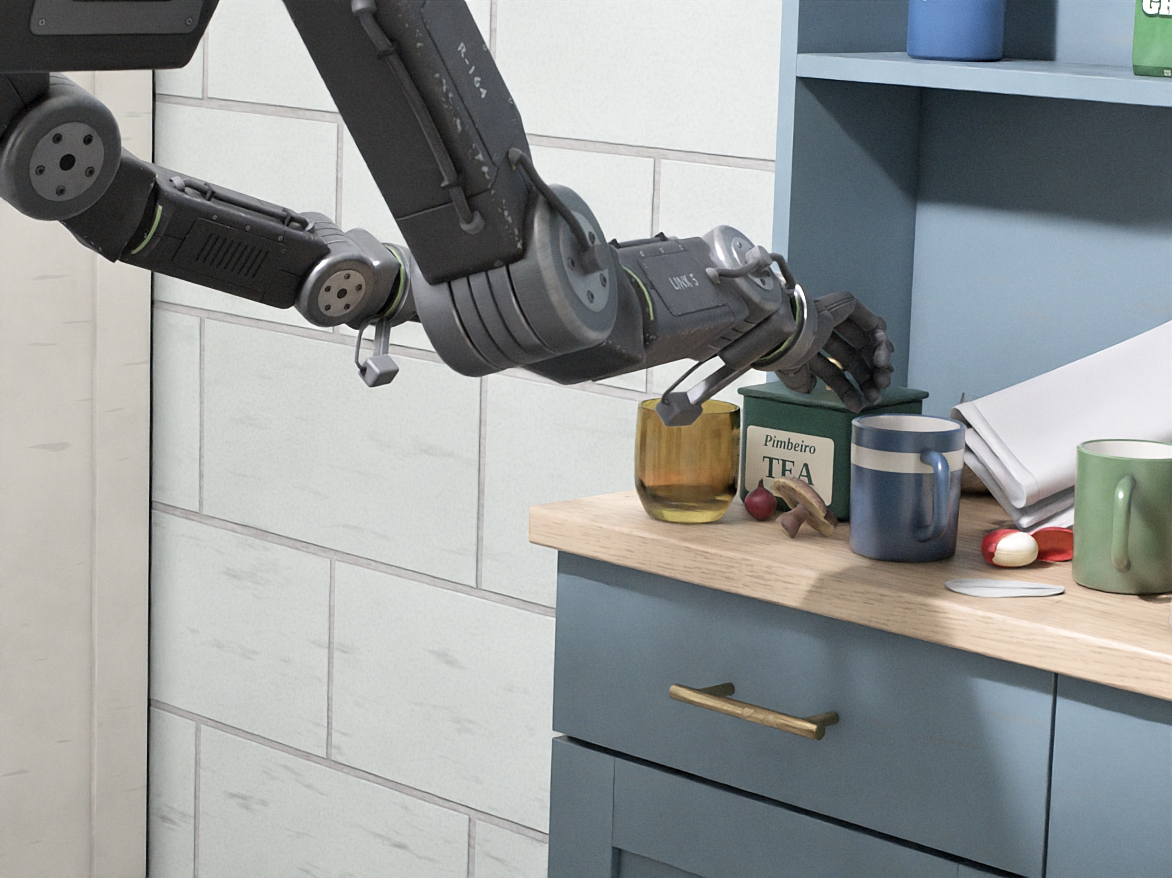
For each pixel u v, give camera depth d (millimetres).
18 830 3350
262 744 3313
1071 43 2434
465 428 3021
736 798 2240
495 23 2938
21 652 3318
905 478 2158
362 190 3099
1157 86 2190
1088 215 2438
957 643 2049
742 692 2225
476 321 1688
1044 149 2463
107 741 3406
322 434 3183
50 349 3286
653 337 1801
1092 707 1998
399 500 3104
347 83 1633
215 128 3263
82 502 3345
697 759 2265
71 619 3357
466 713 3062
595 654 2332
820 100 2461
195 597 3370
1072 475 2222
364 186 3096
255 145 3217
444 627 3073
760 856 2228
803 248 2473
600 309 1708
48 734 3359
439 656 3083
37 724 3346
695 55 2750
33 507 3301
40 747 3354
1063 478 2219
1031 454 2230
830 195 2487
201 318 3317
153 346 3381
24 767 3343
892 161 2534
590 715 2343
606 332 1712
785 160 2453
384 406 3107
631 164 2820
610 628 2318
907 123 2540
